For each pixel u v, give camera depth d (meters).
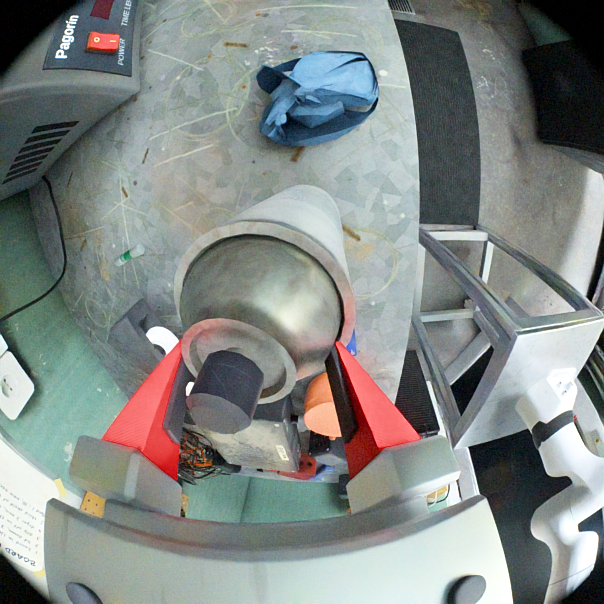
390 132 0.159
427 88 0.596
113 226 0.228
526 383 0.379
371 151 0.172
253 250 0.062
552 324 0.309
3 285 0.166
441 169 0.800
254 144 0.177
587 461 0.155
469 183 0.804
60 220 0.218
